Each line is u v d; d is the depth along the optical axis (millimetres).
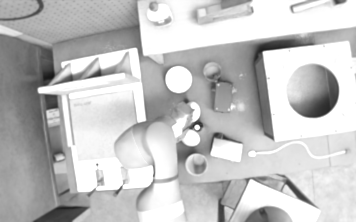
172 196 766
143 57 1200
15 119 1066
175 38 909
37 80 1248
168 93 1187
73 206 2166
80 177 1229
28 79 1181
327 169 1915
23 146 1094
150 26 920
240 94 1149
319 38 1105
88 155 1206
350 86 885
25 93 1150
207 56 1165
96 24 1096
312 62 901
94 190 1125
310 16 853
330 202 1912
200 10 818
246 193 1303
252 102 1143
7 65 1051
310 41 1110
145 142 745
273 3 868
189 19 903
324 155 1105
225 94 1085
